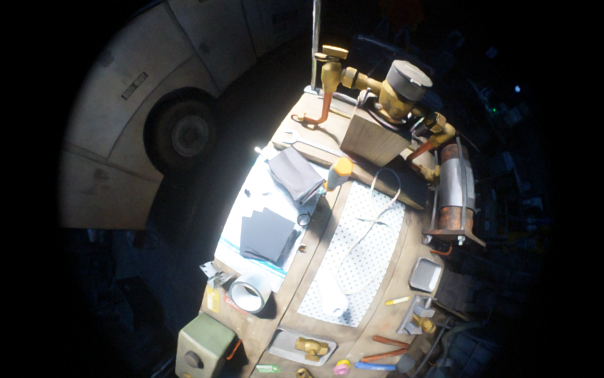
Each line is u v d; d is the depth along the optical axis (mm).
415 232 351
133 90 300
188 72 588
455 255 941
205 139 1188
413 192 344
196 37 433
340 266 331
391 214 363
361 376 214
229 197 1247
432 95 1258
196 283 1013
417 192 344
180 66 500
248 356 243
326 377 220
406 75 121
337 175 170
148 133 636
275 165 249
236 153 1359
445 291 776
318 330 282
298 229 353
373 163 356
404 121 199
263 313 295
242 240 332
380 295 307
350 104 469
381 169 351
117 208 424
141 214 641
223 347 190
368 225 356
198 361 129
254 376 214
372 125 233
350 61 1551
